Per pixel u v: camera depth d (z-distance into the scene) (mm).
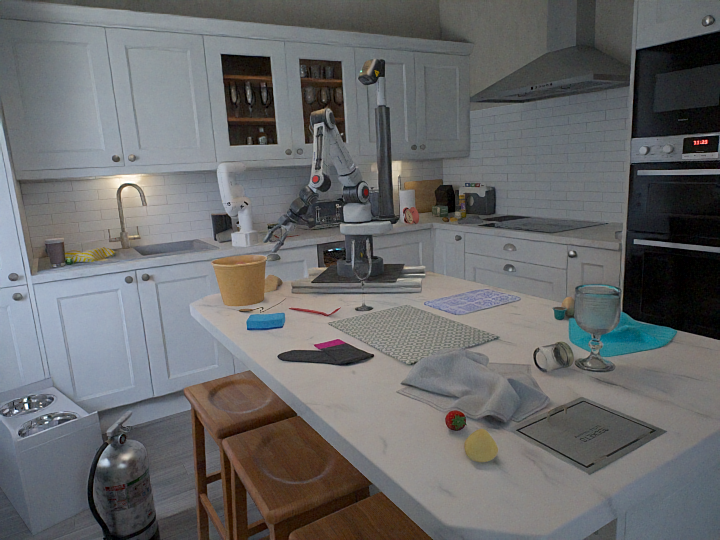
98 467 1746
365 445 808
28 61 2543
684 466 754
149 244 3270
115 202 3133
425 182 4314
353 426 868
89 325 2597
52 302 2489
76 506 2099
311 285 1789
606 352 1124
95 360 2635
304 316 1522
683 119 2135
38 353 2490
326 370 1112
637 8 2228
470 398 913
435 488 693
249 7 3386
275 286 1852
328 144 1606
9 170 2324
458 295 1646
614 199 3118
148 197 3226
